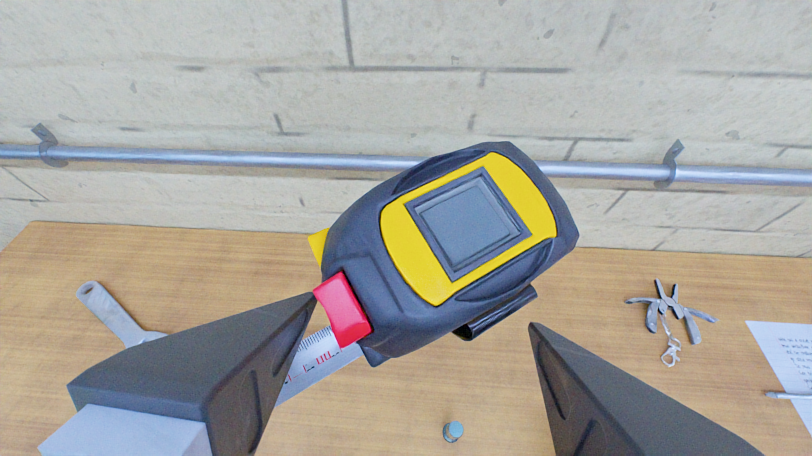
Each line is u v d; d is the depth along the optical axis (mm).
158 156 347
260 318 89
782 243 424
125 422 54
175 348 69
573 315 398
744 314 393
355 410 341
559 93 280
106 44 275
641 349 371
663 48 244
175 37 266
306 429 331
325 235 93
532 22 237
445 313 72
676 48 244
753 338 375
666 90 270
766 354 364
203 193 432
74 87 312
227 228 498
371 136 333
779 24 226
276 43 264
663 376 353
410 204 78
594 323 391
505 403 341
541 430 325
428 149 342
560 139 319
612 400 69
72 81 307
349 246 76
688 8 222
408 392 350
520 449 316
